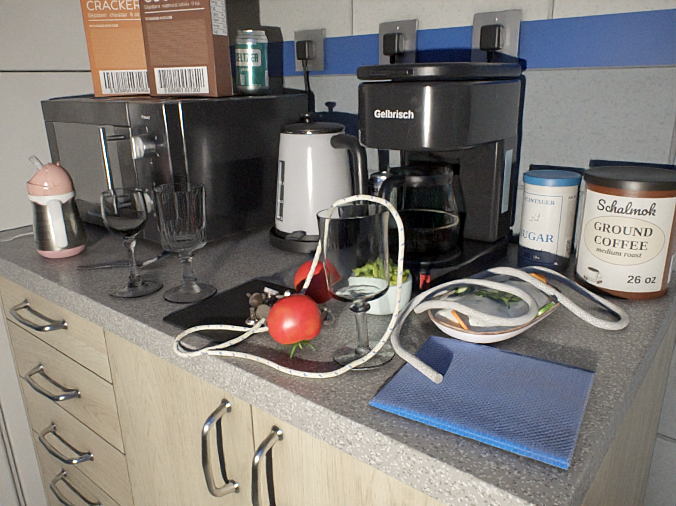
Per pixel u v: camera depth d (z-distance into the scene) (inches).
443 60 39.26
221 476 29.47
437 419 18.54
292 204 37.83
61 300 33.36
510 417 18.65
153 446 34.03
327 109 47.23
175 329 26.73
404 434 18.48
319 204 37.44
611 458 20.83
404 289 27.37
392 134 29.17
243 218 41.66
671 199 27.38
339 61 45.09
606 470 20.35
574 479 16.26
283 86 49.80
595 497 19.39
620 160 33.60
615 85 32.72
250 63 42.11
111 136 37.81
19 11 44.34
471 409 19.11
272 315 23.38
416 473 17.86
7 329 46.81
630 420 23.37
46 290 34.51
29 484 52.34
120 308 29.37
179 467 32.46
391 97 28.62
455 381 20.94
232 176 40.04
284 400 21.44
